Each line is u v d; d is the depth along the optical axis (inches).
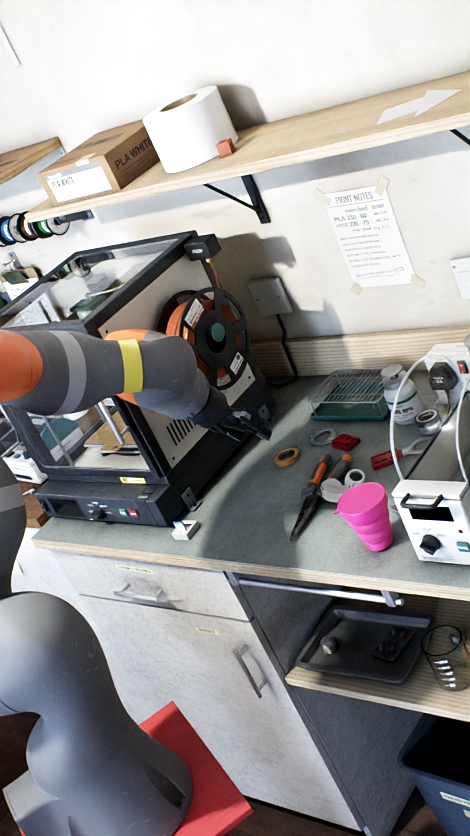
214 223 87.89
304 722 82.10
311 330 89.19
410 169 74.01
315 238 82.74
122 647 92.01
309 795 89.19
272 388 92.46
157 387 67.17
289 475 78.46
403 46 68.60
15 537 58.63
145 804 61.60
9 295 109.41
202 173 73.13
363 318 85.06
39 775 60.60
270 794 93.46
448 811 82.15
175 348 68.05
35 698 56.80
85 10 81.67
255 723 86.63
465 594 60.07
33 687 56.39
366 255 80.79
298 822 96.28
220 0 74.26
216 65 77.89
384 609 82.03
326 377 89.91
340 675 77.73
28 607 57.51
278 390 91.62
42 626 56.74
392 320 83.46
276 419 87.09
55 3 82.94
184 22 77.14
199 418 73.38
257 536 73.16
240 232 86.86
